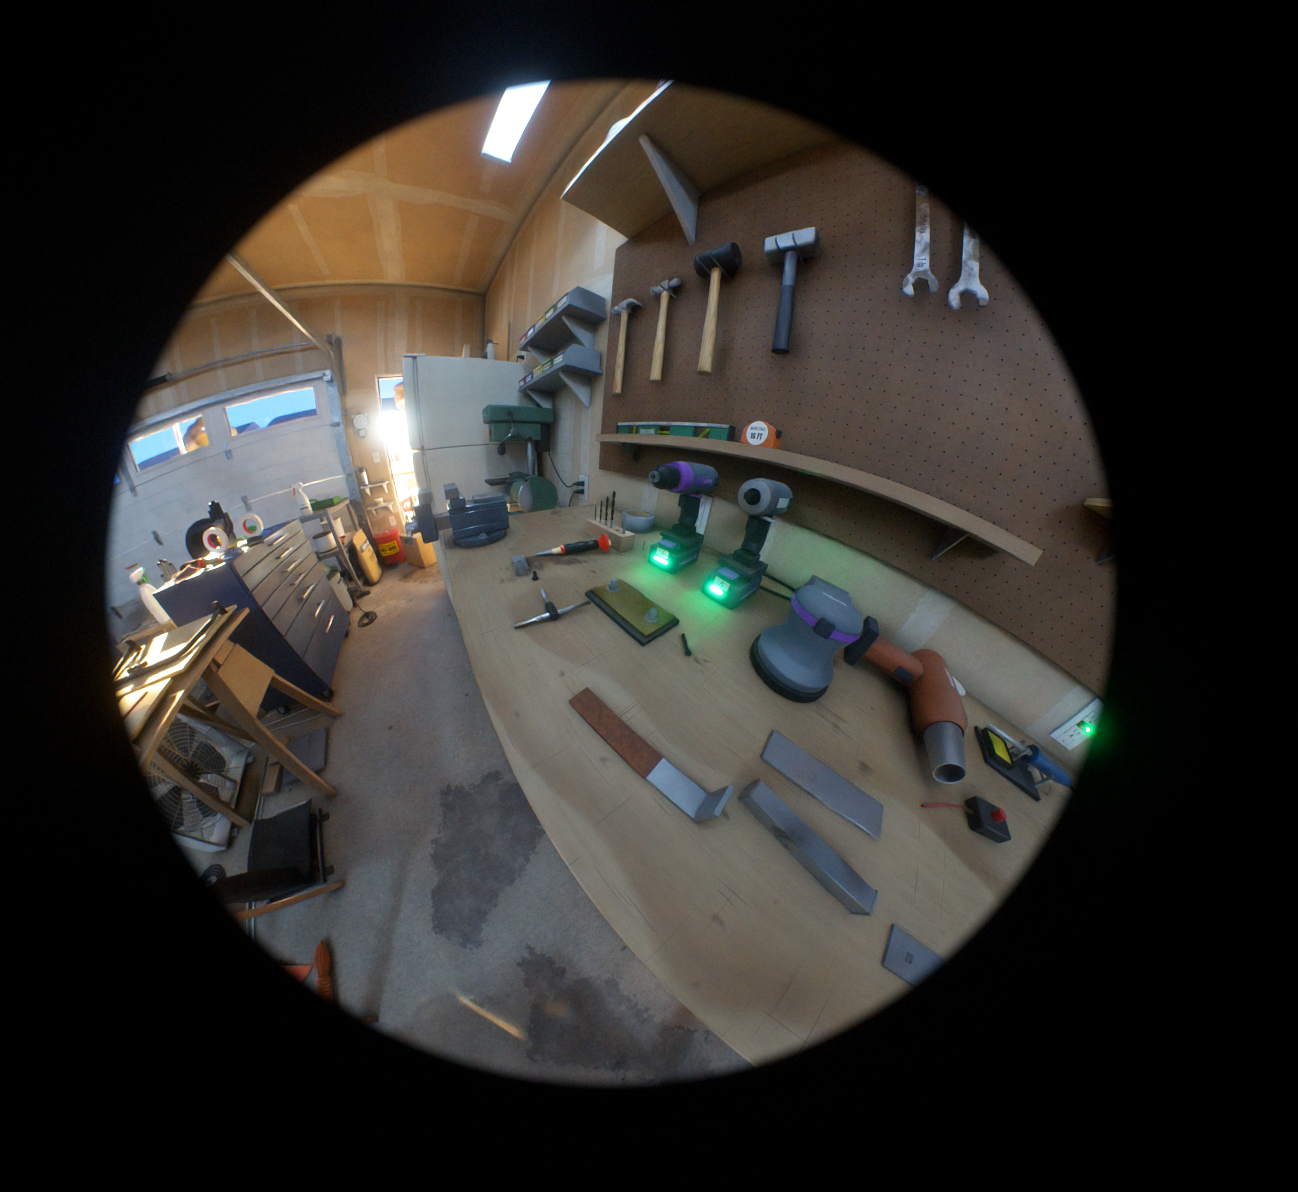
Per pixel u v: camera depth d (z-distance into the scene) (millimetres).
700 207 194
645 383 578
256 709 280
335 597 1038
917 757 125
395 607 1503
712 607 380
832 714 199
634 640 303
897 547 263
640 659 276
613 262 452
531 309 903
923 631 250
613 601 353
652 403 589
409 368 626
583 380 753
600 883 91
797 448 360
